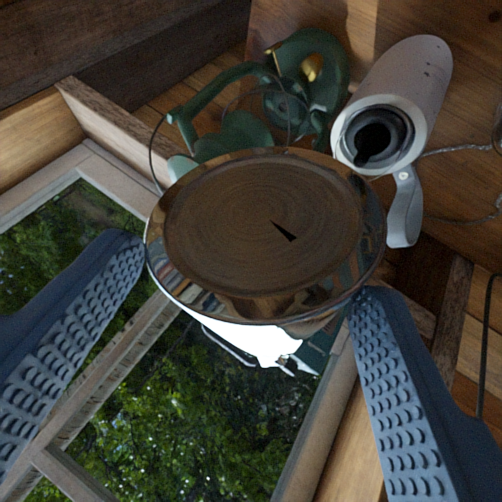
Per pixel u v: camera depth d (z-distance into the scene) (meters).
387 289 0.083
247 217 0.096
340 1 0.268
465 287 0.408
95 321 0.073
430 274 0.461
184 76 0.718
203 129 0.656
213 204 0.104
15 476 0.312
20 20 0.527
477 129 0.285
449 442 0.050
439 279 0.431
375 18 0.263
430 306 0.411
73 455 4.455
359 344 0.084
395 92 0.189
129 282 0.090
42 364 0.055
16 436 0.052
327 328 0.348
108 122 0.426
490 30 0.225
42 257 4.559
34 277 5.851
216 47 0.763
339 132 0.237
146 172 0.502
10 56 0.548
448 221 0.390
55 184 0.495
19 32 0.537
